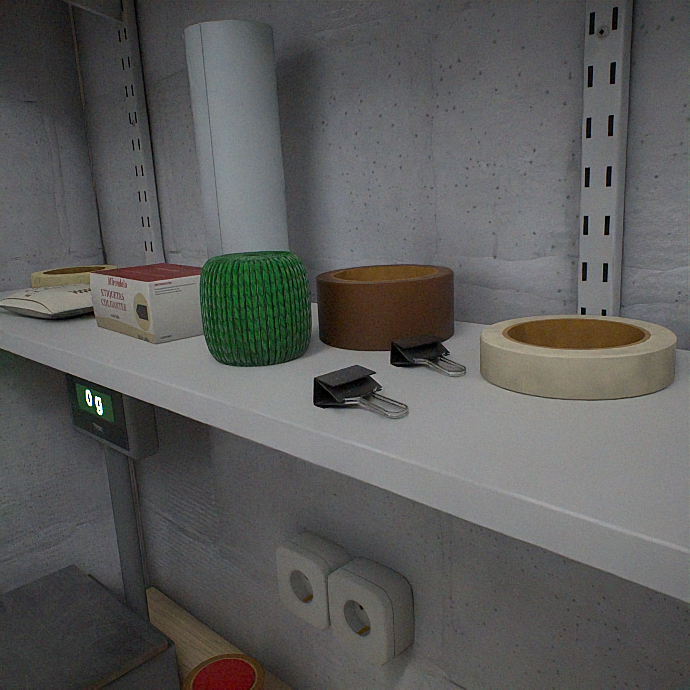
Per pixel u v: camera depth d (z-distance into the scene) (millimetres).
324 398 378
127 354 514
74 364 531
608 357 350
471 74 533
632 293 476
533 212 519
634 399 355
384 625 676
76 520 1056
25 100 928
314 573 742
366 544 738
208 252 630
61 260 989
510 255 541
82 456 1050
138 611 948
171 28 795
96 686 779
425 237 594
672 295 458
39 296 667
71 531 1052
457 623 664
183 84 801
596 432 314
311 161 676
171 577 1095
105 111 942
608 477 269
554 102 490
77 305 660
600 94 450
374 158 618
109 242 1011
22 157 934
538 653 601
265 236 612
